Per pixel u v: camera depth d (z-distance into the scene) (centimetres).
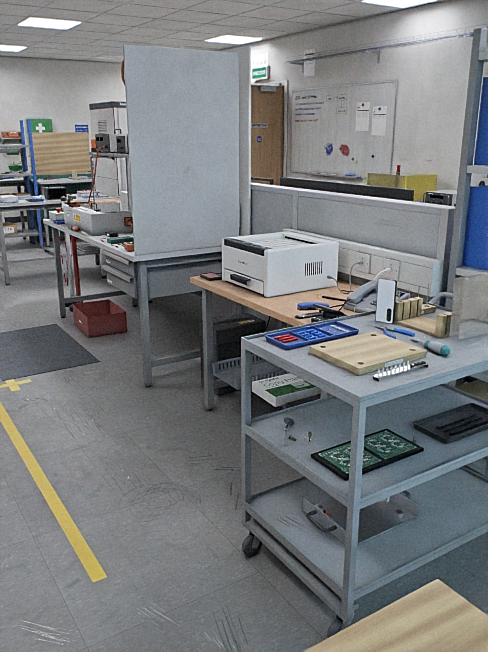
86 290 589.1
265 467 277.0
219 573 210.5
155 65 314.9
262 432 202.1
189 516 241.8
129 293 356.0
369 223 285.5
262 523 206.4
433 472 178.3
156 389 361.5
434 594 89.3
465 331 195.9
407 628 83.2
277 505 214.3
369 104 664.7
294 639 183.0
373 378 166.9
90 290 589.1
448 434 199.8
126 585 205.0
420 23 593.3
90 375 382.6
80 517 241.3
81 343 440.8
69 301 500.9
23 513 243.9
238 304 383.5
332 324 213.1
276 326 365.6
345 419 211.1
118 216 407.3
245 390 201.7
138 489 260.1
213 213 355.1
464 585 204.6
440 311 230.3
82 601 198.0
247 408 204.1
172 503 250.3
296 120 774.0
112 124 622.6
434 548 191.9
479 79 227.0
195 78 328.2
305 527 202.3
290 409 217.5
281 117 794.3
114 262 368.7
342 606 174.5
